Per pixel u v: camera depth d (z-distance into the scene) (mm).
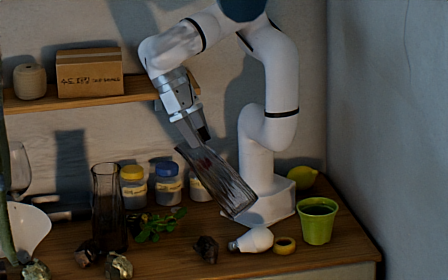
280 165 2997
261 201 2740
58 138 2905
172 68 2551
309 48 2900
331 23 2844
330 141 2952
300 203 2676
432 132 2253
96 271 2617
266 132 2617
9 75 2837
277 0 2849
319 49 2904
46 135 2898
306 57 2907
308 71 2920
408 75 2355
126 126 2914
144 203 2889
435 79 2212
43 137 2899
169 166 2881
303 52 2901
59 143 2909
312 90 2938
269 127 2606
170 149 2948
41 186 2942
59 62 2734
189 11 2833
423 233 2349
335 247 2635
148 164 2955
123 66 2861
